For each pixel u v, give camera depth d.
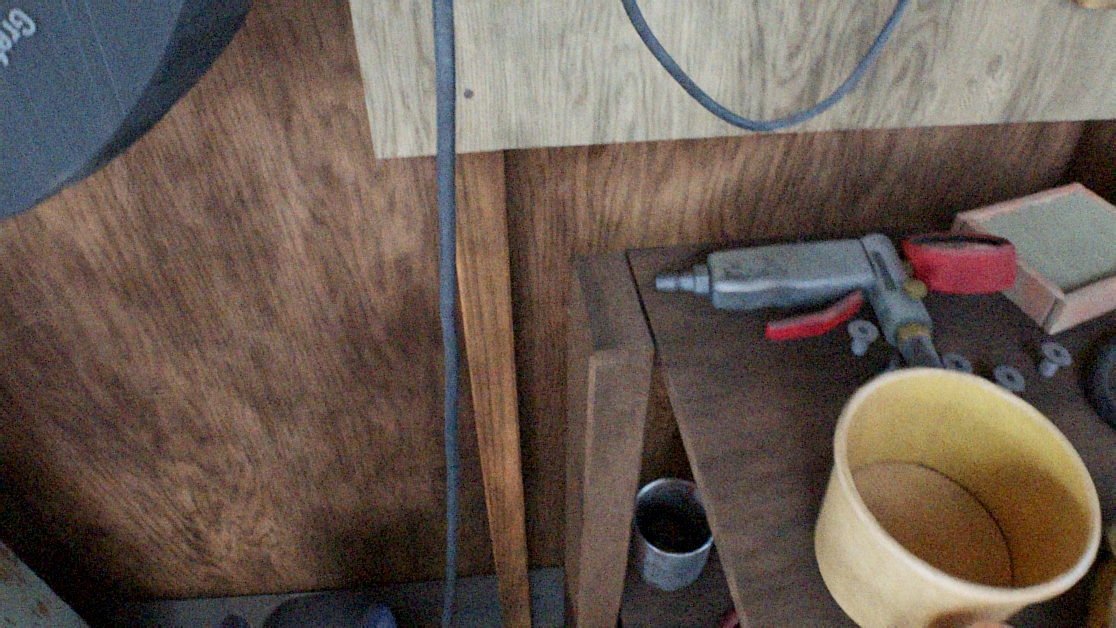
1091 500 0.216
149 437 0.680
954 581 0.196
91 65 0.215
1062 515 0.230
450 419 0.404
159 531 0.785
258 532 0.810
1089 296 0.365
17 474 0.690
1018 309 0.393
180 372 0.631
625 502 0.460
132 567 0.829
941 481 0.286
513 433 0.612
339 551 0.859
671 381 0.351
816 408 0.336
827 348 0.369
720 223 0.616
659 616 0.564
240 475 0.737
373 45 0.370
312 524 0.813
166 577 0.852
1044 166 0.635
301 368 0.649
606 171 0.565
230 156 0.506
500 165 0.444
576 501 0.505
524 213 0.578
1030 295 0.383
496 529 0.708
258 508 0.779
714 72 0.411
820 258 0.388
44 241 0.523
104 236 0.529
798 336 0.362
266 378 0.651
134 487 0.728
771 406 0.337
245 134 0.497
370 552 0.869
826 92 0.430
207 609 0.880
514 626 0.867
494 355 0.548
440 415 0.719
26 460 0.678
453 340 0.360
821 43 0.409
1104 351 0.349
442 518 0.840
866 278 0.373
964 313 0.391
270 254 0.565
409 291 0.611
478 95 0.398
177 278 0.565
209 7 0.223
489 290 0.506
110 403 0.643
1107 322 0.383
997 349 0.367
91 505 0.739
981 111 0.457
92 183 0.500
